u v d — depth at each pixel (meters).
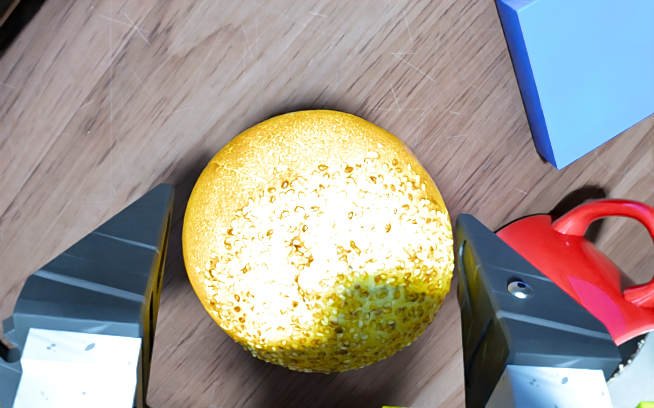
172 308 0.361
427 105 0.354
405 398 0.462
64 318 0.159
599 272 0.374
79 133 0.299
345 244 0.201
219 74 0.308
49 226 0.315
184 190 0.330
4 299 0.325
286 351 0.214
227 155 0.210
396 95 0.345
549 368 0.175
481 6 0.337
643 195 0.445
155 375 0.379
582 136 0.372
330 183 0.201
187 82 0.305
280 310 0.205
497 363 0.180
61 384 0.157
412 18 0.327
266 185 0.202
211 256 0.207
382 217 0.202
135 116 0.305
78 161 0.305
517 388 0.170
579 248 0.391
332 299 0.204
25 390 0.154
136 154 0.313
